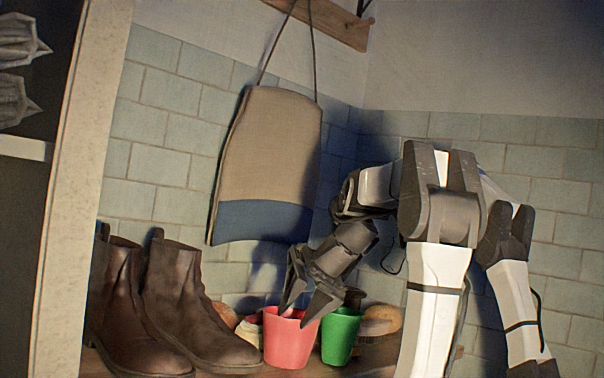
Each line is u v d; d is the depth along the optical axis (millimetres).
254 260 1411
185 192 1227
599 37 1282
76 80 565
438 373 640
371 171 861
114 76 599
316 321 1006
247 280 1400
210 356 906
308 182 1414
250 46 1332
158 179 1168
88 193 590
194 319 962
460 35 1523
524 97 1392
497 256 1037
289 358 991
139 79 1107
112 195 1088
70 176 572
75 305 588
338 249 936
